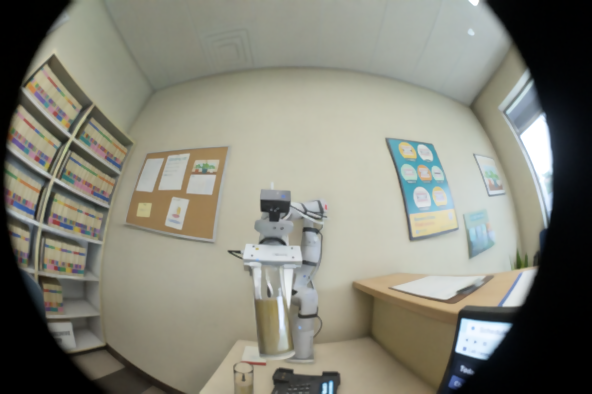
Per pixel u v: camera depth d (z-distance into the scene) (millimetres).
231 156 1028
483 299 91
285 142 1046
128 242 803
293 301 552
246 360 390
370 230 774
